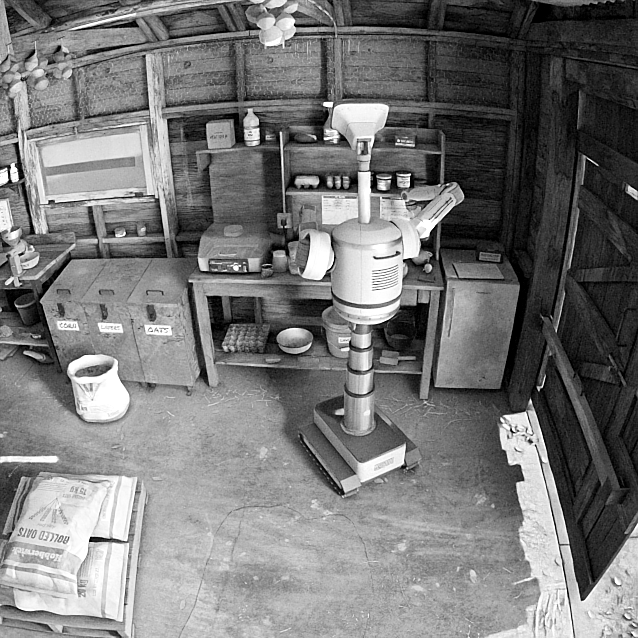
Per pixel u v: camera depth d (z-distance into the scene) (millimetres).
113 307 3253
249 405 3408
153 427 3227
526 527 2412
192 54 3043
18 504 2313
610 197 2006
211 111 3168
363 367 2588
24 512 2122
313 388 3546
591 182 2222
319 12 1935
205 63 3071
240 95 3089
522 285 3412
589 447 1975
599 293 2182
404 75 2965
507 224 3296
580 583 1928
